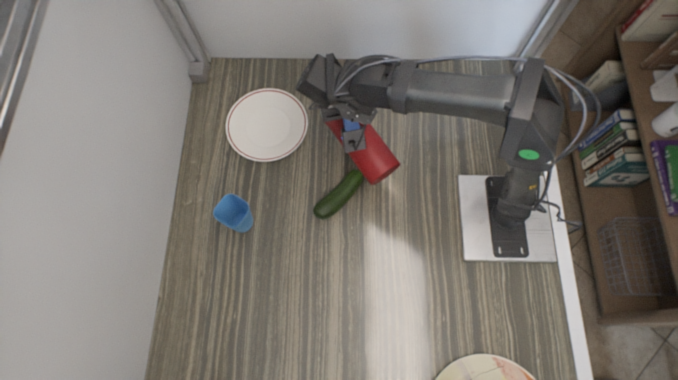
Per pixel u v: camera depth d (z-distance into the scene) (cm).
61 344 60.6
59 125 59.6
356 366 85.5
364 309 89.2
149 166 85.7
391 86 60.4
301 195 97.8
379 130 103.5
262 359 86.0
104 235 70.5
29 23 49.3
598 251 163.5
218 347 86.8
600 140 162.1
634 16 145.5
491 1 91.2
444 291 90.5
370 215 96.2
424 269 92.0
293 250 93.5
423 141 102.4
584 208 169.7
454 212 96.4
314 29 100.0
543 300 89.8
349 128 77.9
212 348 86.8
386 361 85.8
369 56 62.3
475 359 84.1
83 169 64.8
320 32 100.9
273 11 94.6
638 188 168.5
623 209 169.2
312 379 84.8
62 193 60.3
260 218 96.0
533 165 63.4
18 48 48.2
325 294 90.3
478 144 102.1
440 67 109.5
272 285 91.0
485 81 56.5
